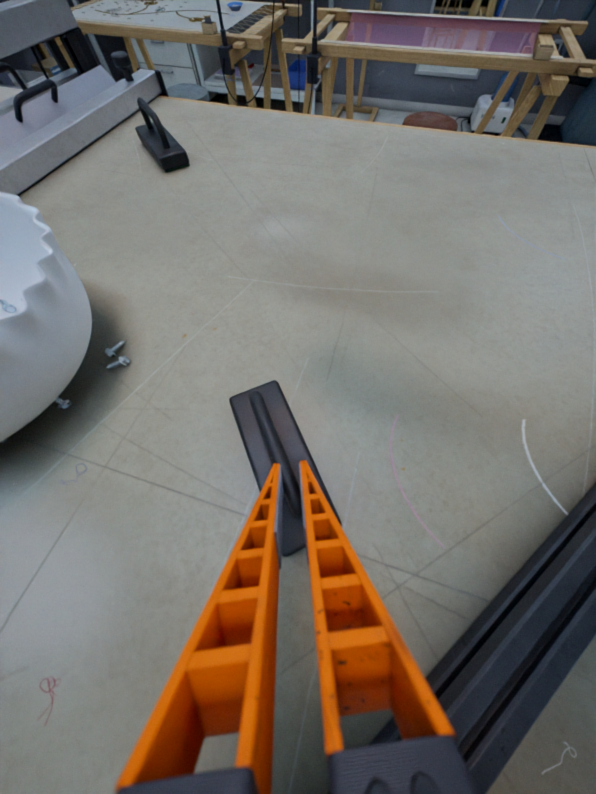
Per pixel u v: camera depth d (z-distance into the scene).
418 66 2.410
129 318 0.294
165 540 0.196
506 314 0.293
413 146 0.472
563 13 2.015
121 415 0.241
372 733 0.152
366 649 0.062
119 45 2.777
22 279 0.279
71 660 0.167
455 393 0.249
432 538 0.195
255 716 0.051
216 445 0.228
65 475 0.218
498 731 0.131
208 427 0.236
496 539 0.195
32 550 0.194
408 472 0.217
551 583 0.159
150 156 0.461
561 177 0.421
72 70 0.569
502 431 0.232
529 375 0.258
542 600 0.155
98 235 0.362
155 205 0.394
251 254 0.342
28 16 0.450
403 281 0.318
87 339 0.232
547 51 0.917
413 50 0.999
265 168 0.441
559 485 0.212
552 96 1.019
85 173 0.436
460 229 0.363
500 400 0.246
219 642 0.075
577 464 0.219
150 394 0.251
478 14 2.109
